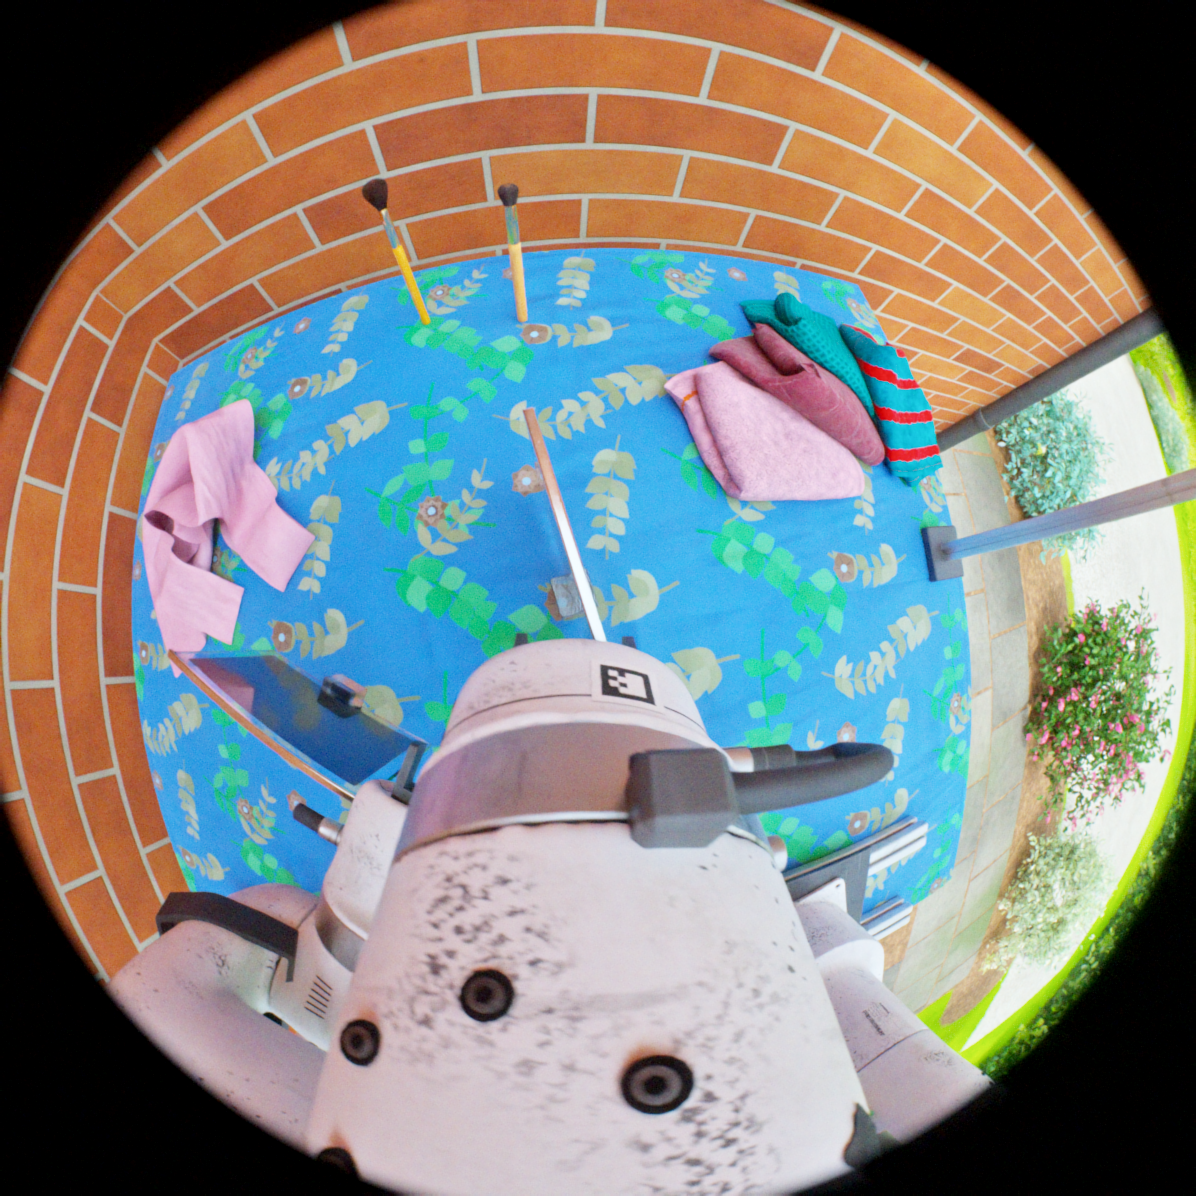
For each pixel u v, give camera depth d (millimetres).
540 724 66
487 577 314
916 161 186
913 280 411
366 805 133
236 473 269
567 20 91
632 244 417
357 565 307
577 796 51
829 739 320
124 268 137
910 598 340
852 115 158
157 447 297
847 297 380
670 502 330
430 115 177
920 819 319
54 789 116
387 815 130
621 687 97
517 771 56
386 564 309
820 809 313
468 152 238
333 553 306
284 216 229
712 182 305
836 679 326
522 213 343
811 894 265
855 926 216
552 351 337
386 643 303
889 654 332
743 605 325
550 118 211
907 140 161
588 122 220
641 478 330
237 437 264
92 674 217
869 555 340
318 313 328
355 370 323
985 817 1218
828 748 107
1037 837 1141
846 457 323
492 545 316
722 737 314
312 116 123
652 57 136
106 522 252
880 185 248
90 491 218
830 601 332
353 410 319
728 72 145
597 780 54
